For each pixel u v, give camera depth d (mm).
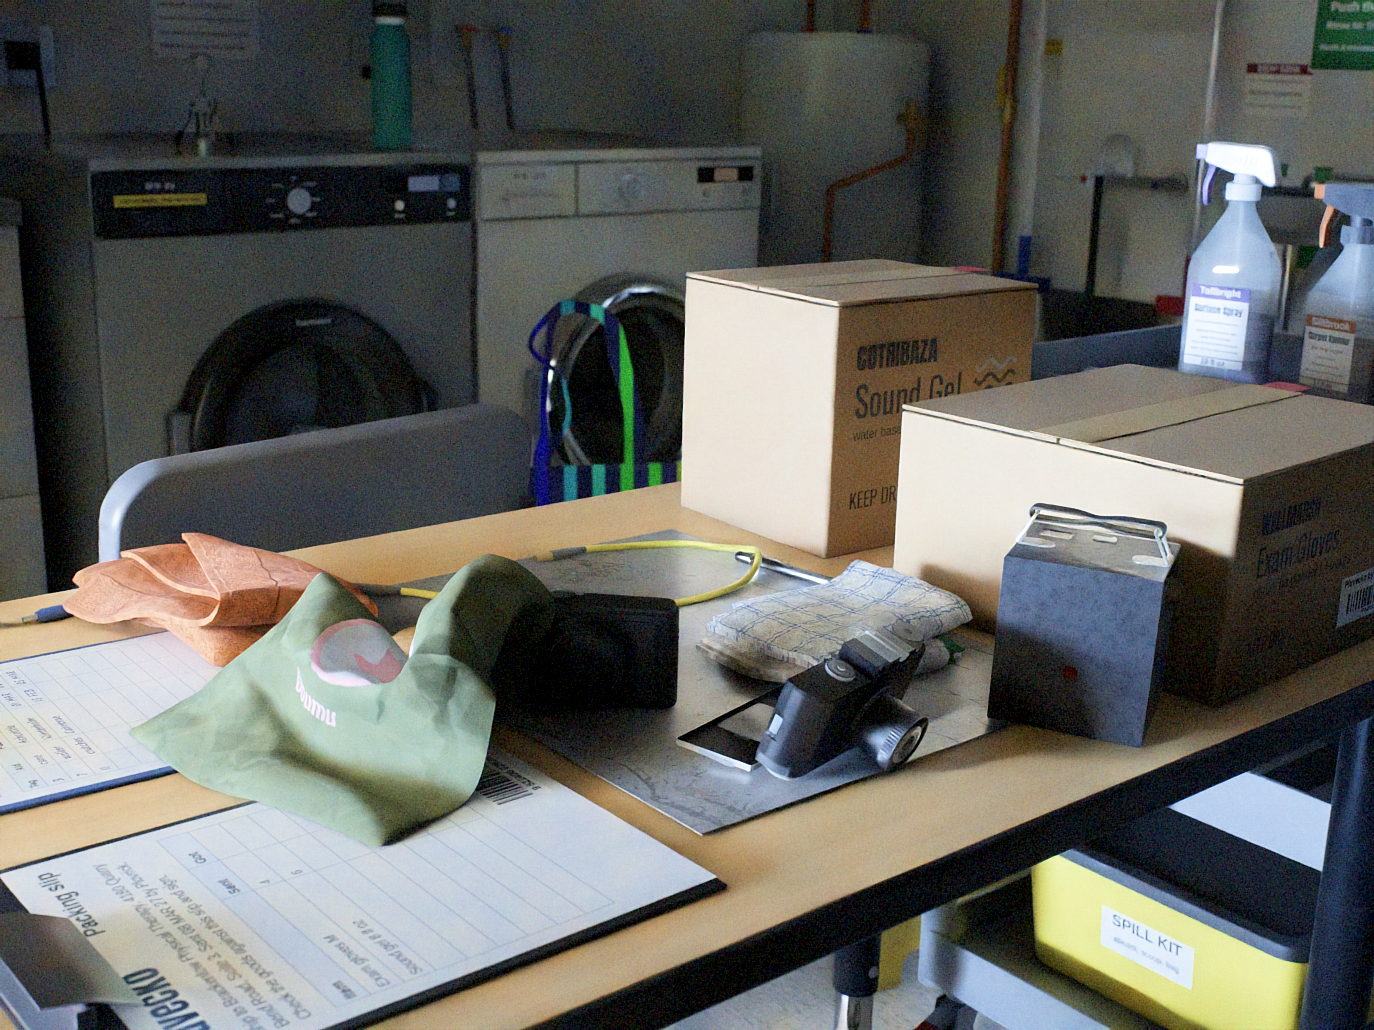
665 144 3389
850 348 1335
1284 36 3575
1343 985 1351
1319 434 1169
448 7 3818
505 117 3994
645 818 900
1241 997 1737
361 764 929
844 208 4072
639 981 743
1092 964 1893
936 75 4340
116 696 1037
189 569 1213
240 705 959
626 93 4206
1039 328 4042
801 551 1394
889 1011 2095
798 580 1309
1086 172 3924
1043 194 4133
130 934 763
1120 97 3917
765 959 787
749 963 781
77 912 781
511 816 889
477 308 3060
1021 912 2073
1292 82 3576
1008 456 1165
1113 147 3953
